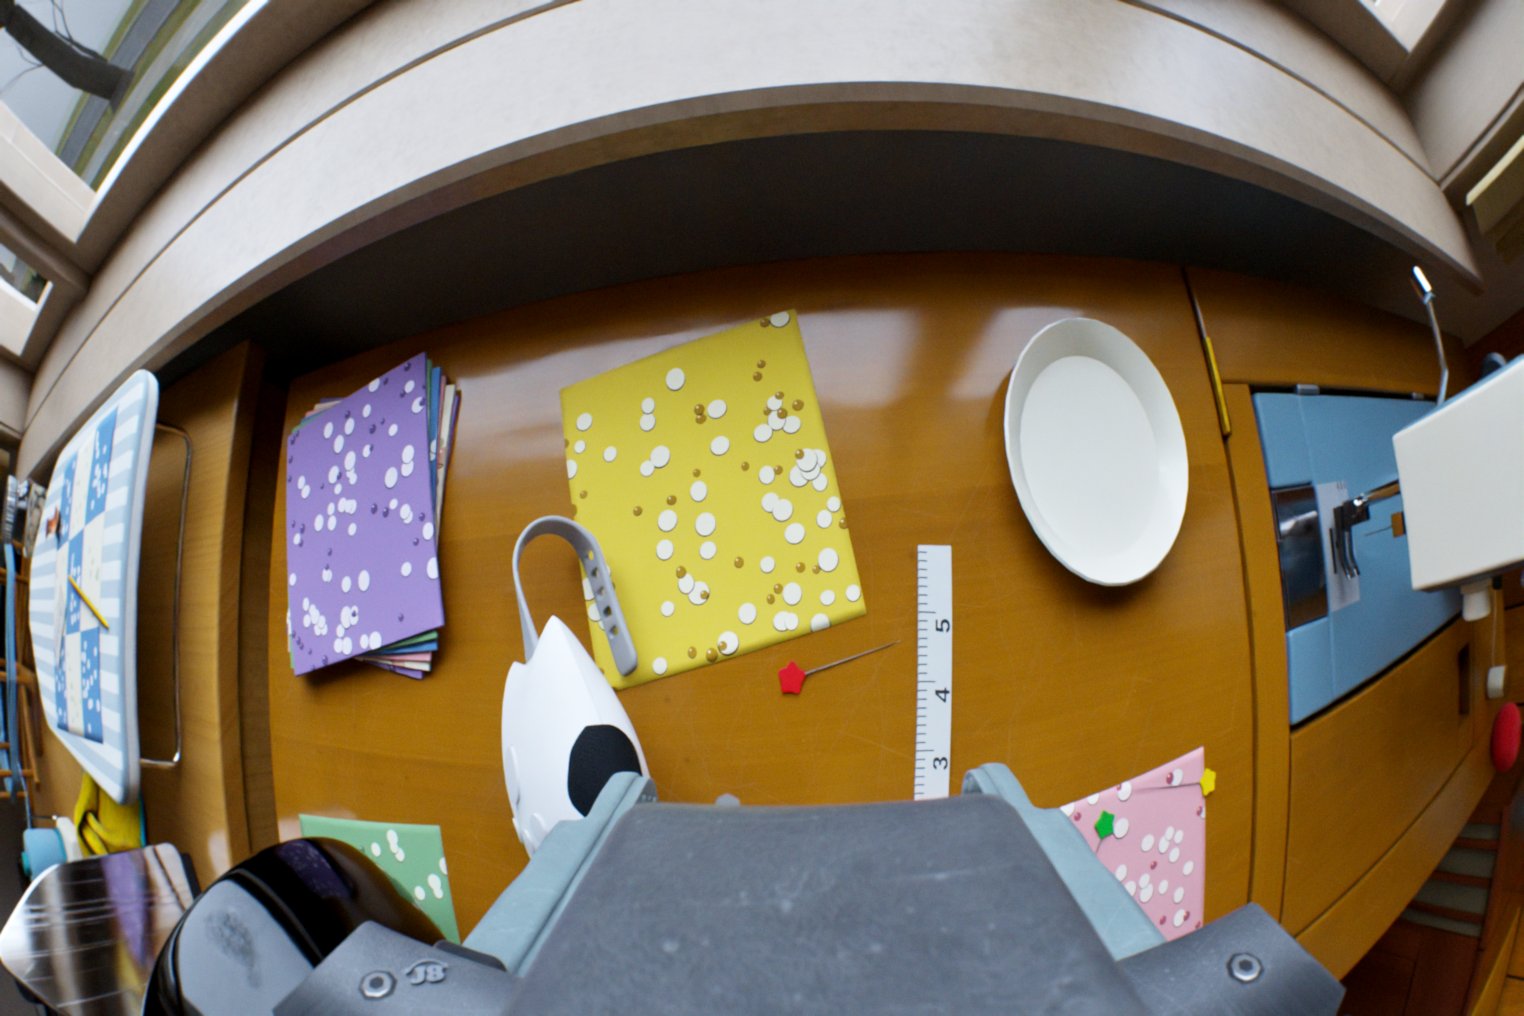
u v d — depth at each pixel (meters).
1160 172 0.327
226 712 0.241
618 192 0.356
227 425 0.266
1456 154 0.144
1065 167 0.341
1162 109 0.189
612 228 0.390
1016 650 0.237
